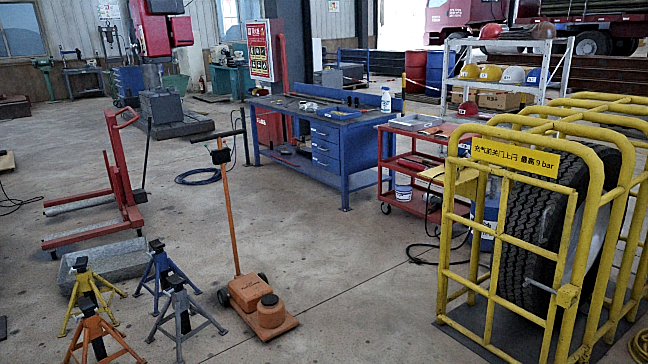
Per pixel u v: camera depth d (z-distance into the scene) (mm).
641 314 2491
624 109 2200
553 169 1697
